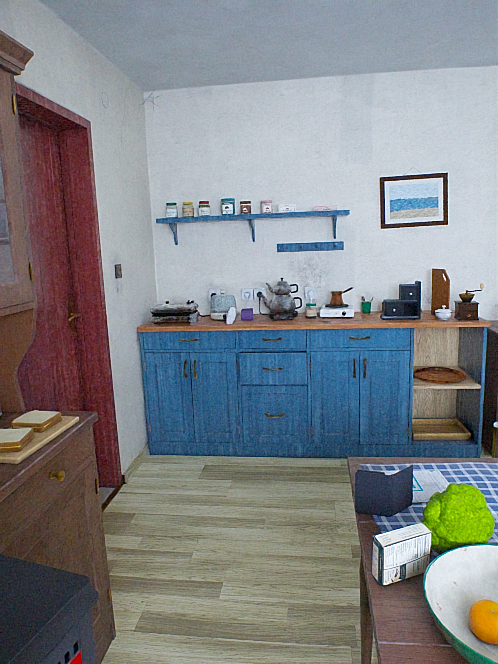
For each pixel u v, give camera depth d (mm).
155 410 3141
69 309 2538
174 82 3110
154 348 3067
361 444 3009
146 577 2005
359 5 2153
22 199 1433
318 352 2938
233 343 2995
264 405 3044
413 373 3114
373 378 2931
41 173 2292
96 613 1559
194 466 3018
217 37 2447
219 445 3134
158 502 2603
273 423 3057
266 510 2487
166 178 3359
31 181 2209
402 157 3141
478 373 2893
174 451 3183
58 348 2431
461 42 2598
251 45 2566
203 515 2462
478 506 911
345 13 2229
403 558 868
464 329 3153
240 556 2123
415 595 842
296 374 2949
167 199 3384
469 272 3215
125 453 2872
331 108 3143
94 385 2679
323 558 2086
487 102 3016
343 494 2613
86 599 487
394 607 816
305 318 3130
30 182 2200
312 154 3208
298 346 2947
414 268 3257
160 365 3089
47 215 2344
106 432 2721
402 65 2940
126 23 2245
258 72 2989
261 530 2313
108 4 2052
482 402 2866
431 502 942
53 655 453
